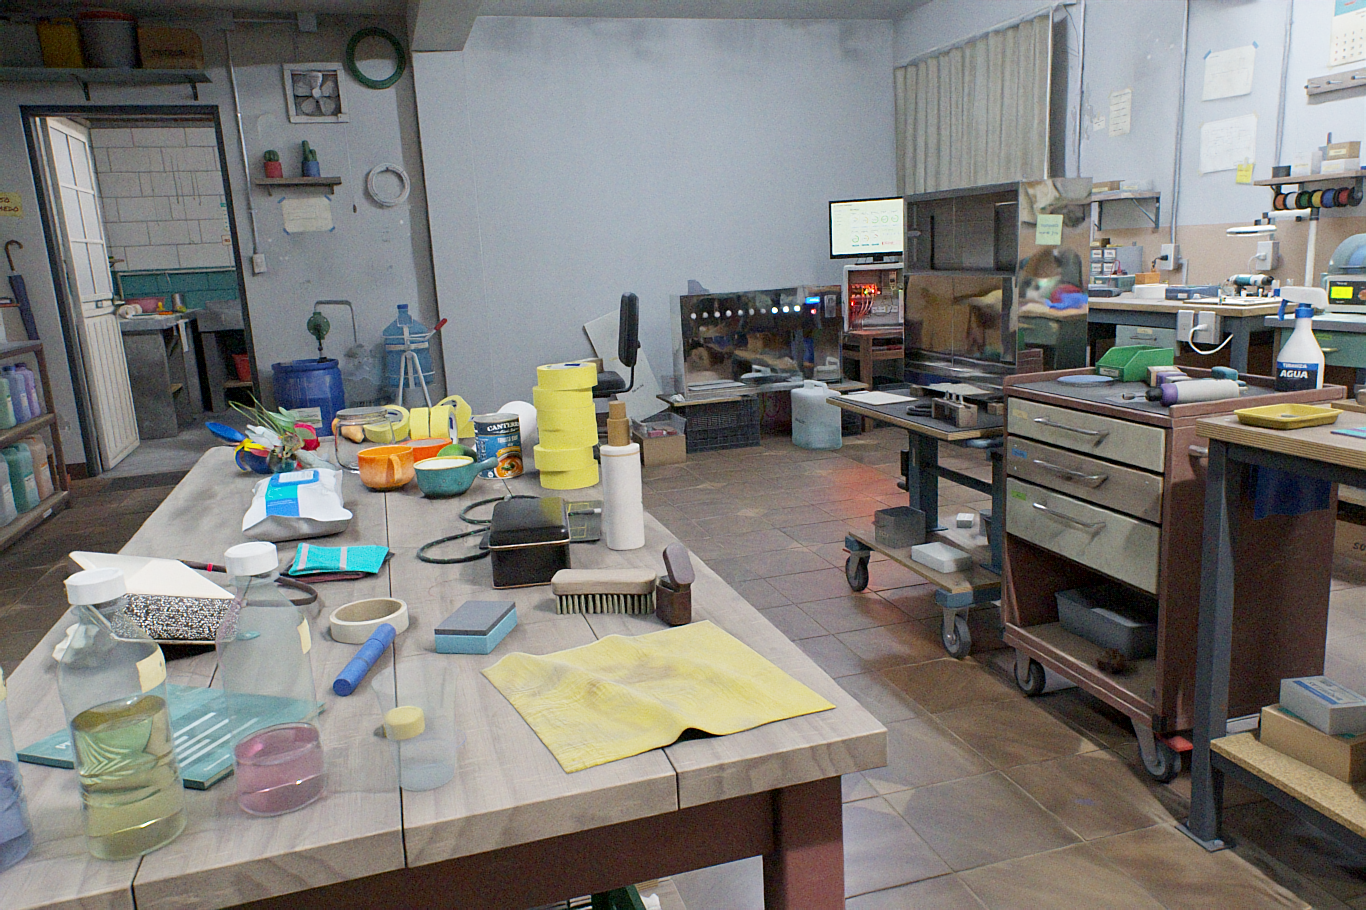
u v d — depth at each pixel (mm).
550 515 1340
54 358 5892
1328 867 1881
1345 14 3846
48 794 846
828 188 7042
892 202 6165
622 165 6609
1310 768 1801
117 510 5205
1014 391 2451
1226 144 4412
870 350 6113
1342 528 3525
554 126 6442
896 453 5561
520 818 789
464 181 6225
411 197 6277
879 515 3218
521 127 6386
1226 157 4419
